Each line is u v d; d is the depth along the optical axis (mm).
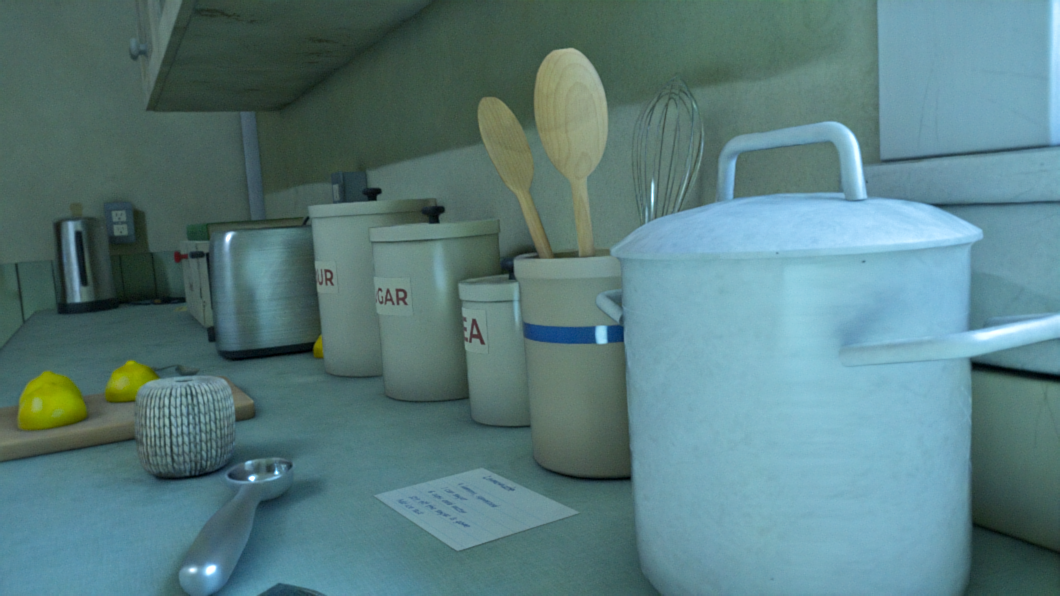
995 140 437
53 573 492
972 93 446
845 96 545
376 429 777
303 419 835
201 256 1242
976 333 296
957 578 369
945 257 348
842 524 346
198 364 1214
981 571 419
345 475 644
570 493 571
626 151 777
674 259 358
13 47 2233
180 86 1700
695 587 378
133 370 896
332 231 1023
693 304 360
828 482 345
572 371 585
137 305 2258
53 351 1453
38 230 2288
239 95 1868
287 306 1230
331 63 1558
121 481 666
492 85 1018
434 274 859
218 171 2488
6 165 2244
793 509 349
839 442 342
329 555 492
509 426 754
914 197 473
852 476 344
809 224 343
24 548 535
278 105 2068
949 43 454
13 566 506
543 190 930
